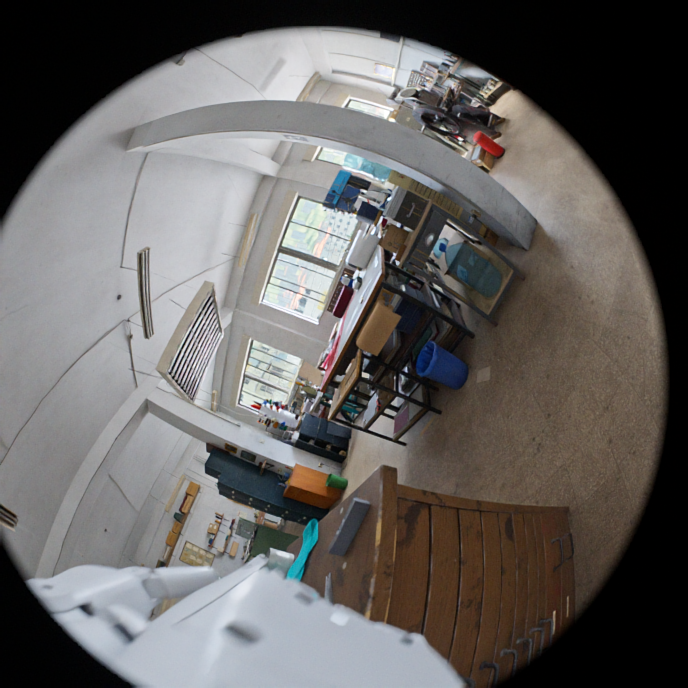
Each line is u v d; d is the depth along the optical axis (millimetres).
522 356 1076
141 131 640
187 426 3631
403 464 2143
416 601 185
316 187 4371
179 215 2600
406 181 1406
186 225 2940
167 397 3692
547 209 658
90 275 1518
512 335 1209
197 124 771
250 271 5865
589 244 355
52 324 1149
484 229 1456
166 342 4136
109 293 2025
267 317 6562
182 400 3784
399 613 170
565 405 641
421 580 213
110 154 612
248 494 3353
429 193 1421
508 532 293
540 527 309
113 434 2722
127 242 1886
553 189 486
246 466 3694
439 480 1520
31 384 948
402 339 2097
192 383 3162
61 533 1043
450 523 295
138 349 3240
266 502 3401
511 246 1241
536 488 662
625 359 231
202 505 6168
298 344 6725
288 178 4178
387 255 3237
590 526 212
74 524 1373
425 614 168
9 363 546
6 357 490
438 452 1691
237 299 6336
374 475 329
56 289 1036
